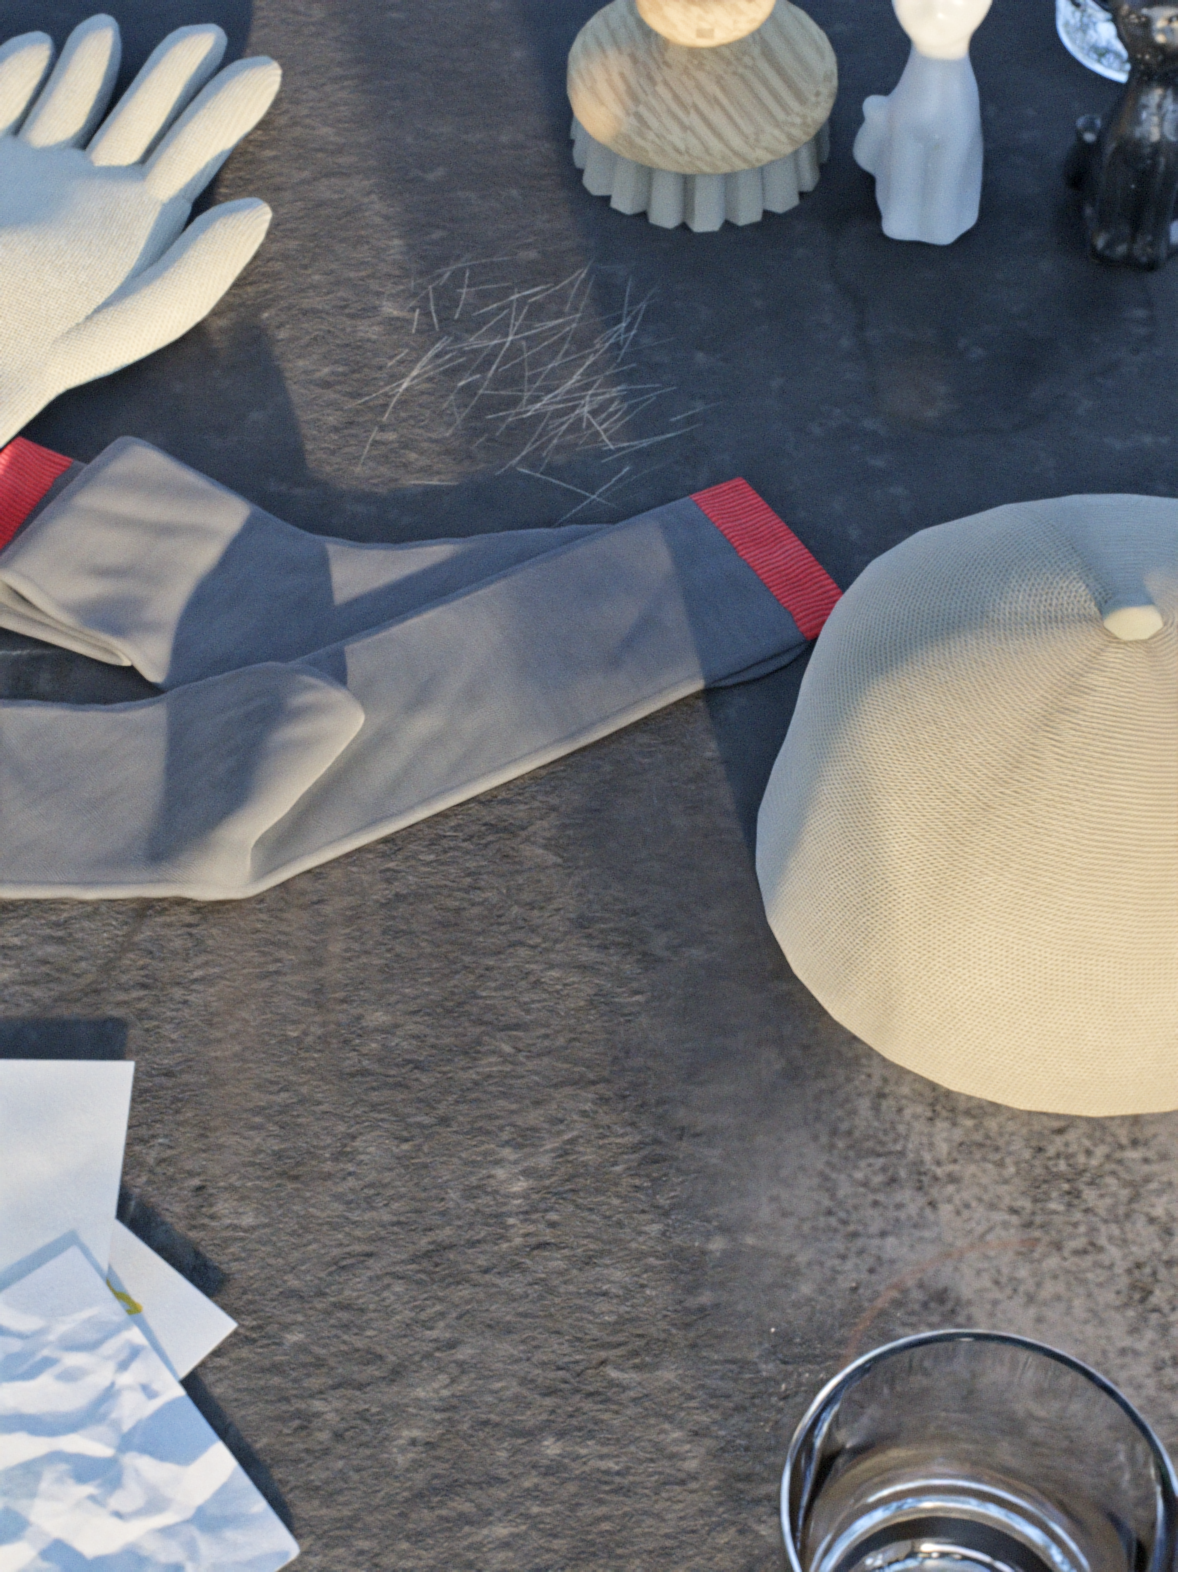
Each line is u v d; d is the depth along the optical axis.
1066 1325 0.739
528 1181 0.765
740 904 0.820
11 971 0.807
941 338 0.959
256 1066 0.788
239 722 0.843
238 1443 0.721
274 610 0.884
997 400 0.941
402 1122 0.777
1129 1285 0.746
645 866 0.828
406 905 0.820
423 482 0.921
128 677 0.872
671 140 0.966
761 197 0.993
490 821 0.838
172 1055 0.790
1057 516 0.781
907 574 0.788
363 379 0.949
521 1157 0.770
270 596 0.887
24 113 1.011
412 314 0.968
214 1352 0.736
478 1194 0.763
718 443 0.930
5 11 1.068
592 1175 0.766
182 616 0.881
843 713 0.774
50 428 0.937
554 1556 0.702
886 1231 0.756
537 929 0.815
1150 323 0.963
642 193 0.993
